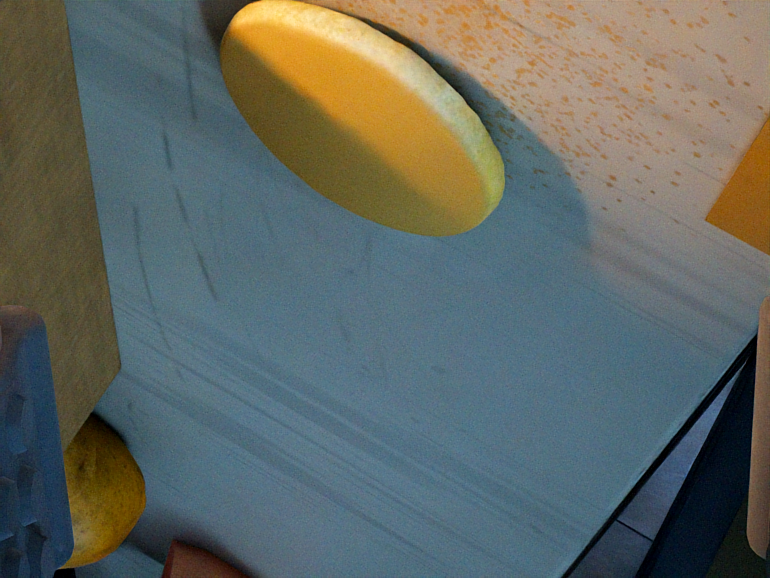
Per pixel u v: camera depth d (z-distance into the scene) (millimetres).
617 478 563
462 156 423
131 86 523
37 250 581
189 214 577
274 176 520
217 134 517
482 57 409
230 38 443
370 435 654
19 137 518
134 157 564
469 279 505
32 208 557
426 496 676
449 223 454
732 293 434
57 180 565
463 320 530
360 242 525
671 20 359
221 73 485
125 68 515
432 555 731
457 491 653
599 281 465
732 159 388
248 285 600
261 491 789
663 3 357
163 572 979
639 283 454
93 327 682
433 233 464
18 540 91
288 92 448
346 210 512
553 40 388
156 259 627
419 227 466
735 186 394
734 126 378
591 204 436
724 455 1989
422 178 443
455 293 518
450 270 507
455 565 725
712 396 488
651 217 425
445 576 745
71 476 796
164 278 638
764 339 92
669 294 451
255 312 616
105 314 689
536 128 421
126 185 586
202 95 502
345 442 676
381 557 772
